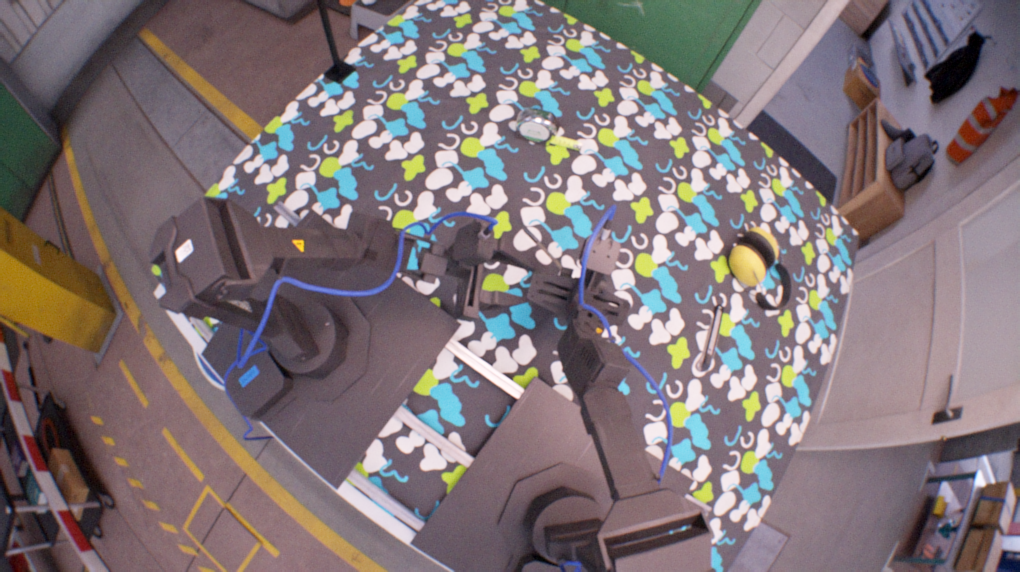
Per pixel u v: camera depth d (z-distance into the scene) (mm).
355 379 709
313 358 642
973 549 703
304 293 744
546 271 843
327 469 661
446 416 741
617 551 299
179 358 1456
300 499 1367
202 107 1841
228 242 358
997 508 692
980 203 761
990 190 691
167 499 1235
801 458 1601
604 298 634
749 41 1273
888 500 1533
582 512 612
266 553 1260
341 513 1374
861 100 2413
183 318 730
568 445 721
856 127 2279
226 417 1420
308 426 681
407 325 757
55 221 1504
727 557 690
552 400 744
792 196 981
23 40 764
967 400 604
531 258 848
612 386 454
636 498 335
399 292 774
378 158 881
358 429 692
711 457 759
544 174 908
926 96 1603
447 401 750
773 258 834
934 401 780
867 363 1290
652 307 843
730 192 953
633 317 833
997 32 608
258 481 1360
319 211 832
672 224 906
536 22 1060
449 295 809
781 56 1224
